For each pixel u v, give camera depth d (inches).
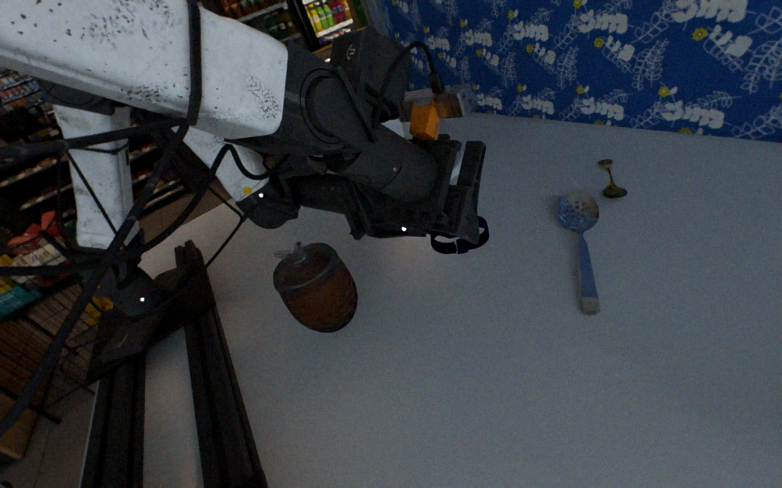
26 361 77.09
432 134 14.73
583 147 26.40
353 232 19.90
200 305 22.51
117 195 18.91
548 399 13.27
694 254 16.19
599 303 15.76
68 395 73.70
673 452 10.92
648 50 22.86
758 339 12.62
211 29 7.30
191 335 20.73
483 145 14.44
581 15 24.93
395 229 19.79
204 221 39.20
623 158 23.72
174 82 6.90
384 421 14.62
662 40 21.97
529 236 20.63
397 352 17.13
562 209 20.86
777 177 18.21
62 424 67.33
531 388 13.79
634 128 26.23
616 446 11.49
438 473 12.50
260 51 7.95
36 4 5.34
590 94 27.57
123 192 19.28
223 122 8.06
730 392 11.66
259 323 22.19
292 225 31.53
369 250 24.67
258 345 20.64
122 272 20.79
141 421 18.48
